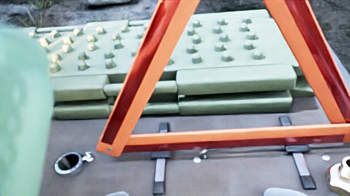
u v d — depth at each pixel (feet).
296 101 1.952
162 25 1.152
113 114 1.467
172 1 1.090
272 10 1.149
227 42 2.099
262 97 1.850
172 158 1.689
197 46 2.099
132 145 1.648
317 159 1.582
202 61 1.941
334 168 1.458
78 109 1.966
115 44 2.168
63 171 1.638
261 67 1.819
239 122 1.857
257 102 1.835
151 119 1.962
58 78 1.961
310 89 1.937
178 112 1.935
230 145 1.628
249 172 1.563
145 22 2.549
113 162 1.711
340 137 1.565
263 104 1.840
